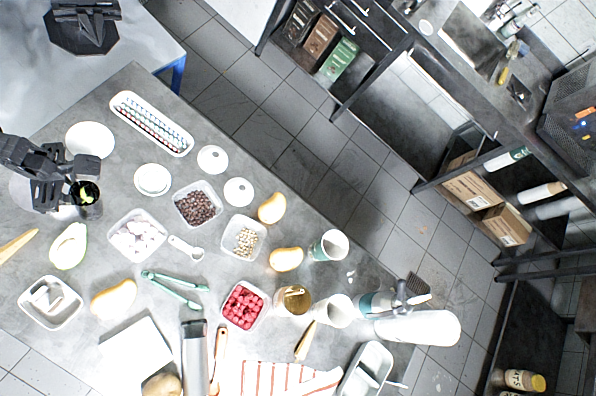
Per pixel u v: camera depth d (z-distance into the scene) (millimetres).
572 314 2658
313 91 2494
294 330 1072
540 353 2408
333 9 1821
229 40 2330
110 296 854
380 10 1699
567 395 2324
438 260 2525
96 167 721
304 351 1035
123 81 1072
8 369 1456
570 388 2337
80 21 861
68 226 912
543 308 2541
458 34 2042
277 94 2365
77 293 880
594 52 1908
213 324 986
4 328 807
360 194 2411
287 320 1071
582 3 1785
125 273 934
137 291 934
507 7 1949
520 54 1991
